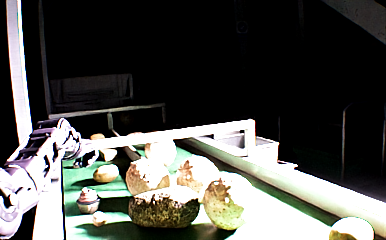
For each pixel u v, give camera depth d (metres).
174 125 1.890
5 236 0.348
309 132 5.411
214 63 5.604
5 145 4.343
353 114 2.767
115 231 0.733
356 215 0.662
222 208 0.662
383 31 1.731
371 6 1.777
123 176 1.150
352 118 2.545
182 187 0.740
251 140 1.103
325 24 4.738
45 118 4.497
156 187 0.844
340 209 0.707
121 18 4.916
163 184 0.857
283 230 0.688
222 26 5.683
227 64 5.798
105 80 2.987
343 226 0.545
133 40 5.189
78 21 4.681
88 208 0.826
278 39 5.871
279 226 0.709
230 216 0.657
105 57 4.910
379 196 2.407
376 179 2.590
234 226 0.675
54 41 4.426
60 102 2.840
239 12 3.140
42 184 0.478
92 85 2.947
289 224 0.713
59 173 1.075
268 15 5.978
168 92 5.529
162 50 5.395
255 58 5.016
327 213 0.760
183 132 1.005
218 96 5.726
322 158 2.708
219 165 1.217
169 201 0.704
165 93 5.511
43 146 0.507
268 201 0.853
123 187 1.035
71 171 1.242
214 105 5.650
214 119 5.752
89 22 4.746
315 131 5.275
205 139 1.453
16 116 0.879
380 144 4.076
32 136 0.553
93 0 4.657
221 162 1.277
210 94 5.662
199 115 5.627
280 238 0.655
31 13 4.404
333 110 2.925
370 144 3.160
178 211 0.695
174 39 5.334
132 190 0.857
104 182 1.065
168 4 5.263
